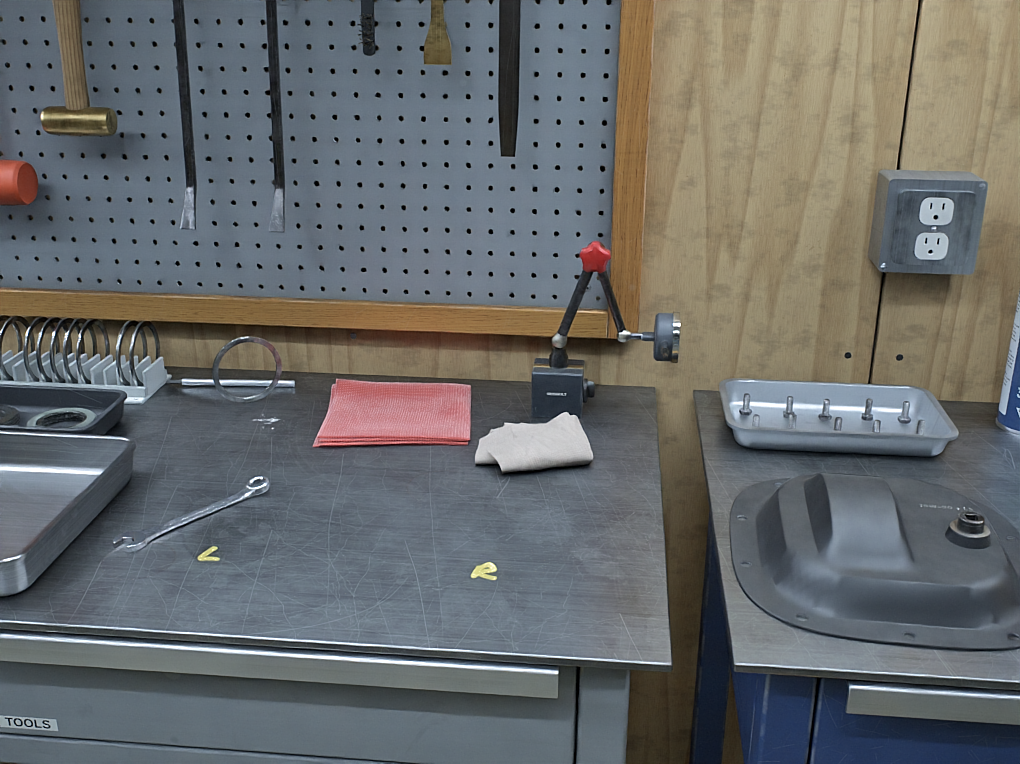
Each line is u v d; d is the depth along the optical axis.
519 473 1.115
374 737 0.904
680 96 1.221
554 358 1.239
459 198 1.264
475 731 0.892
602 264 1.175
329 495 1.067
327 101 1.239
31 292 1.346
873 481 0.968
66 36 1.189
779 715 0.865
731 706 1.500
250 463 1.133
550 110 1.218
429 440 1.178
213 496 1.063
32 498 1.050
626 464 1.137
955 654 0.830
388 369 1.372
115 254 1.330
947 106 1.197
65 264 1.341
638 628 0.859
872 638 0.845
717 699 1.434
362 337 1.360
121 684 0.910
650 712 1.517
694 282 1.294
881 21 1.173
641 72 1.183
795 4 1.175
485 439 1.180
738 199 1.255
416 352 1.360
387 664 0.836
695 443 1.367
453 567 0.943
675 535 1.415
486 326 1.303
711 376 1.334
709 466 1.134
